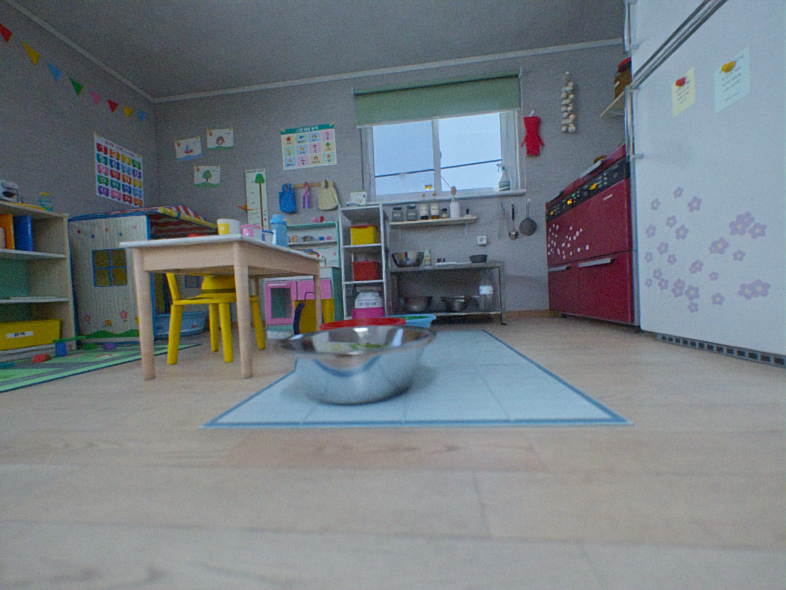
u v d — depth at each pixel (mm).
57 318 1727
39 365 1288
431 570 262
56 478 432
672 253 1086
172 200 2640
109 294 1903
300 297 2195
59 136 1936
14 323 1496
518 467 405
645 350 1045
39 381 1001
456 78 2304
